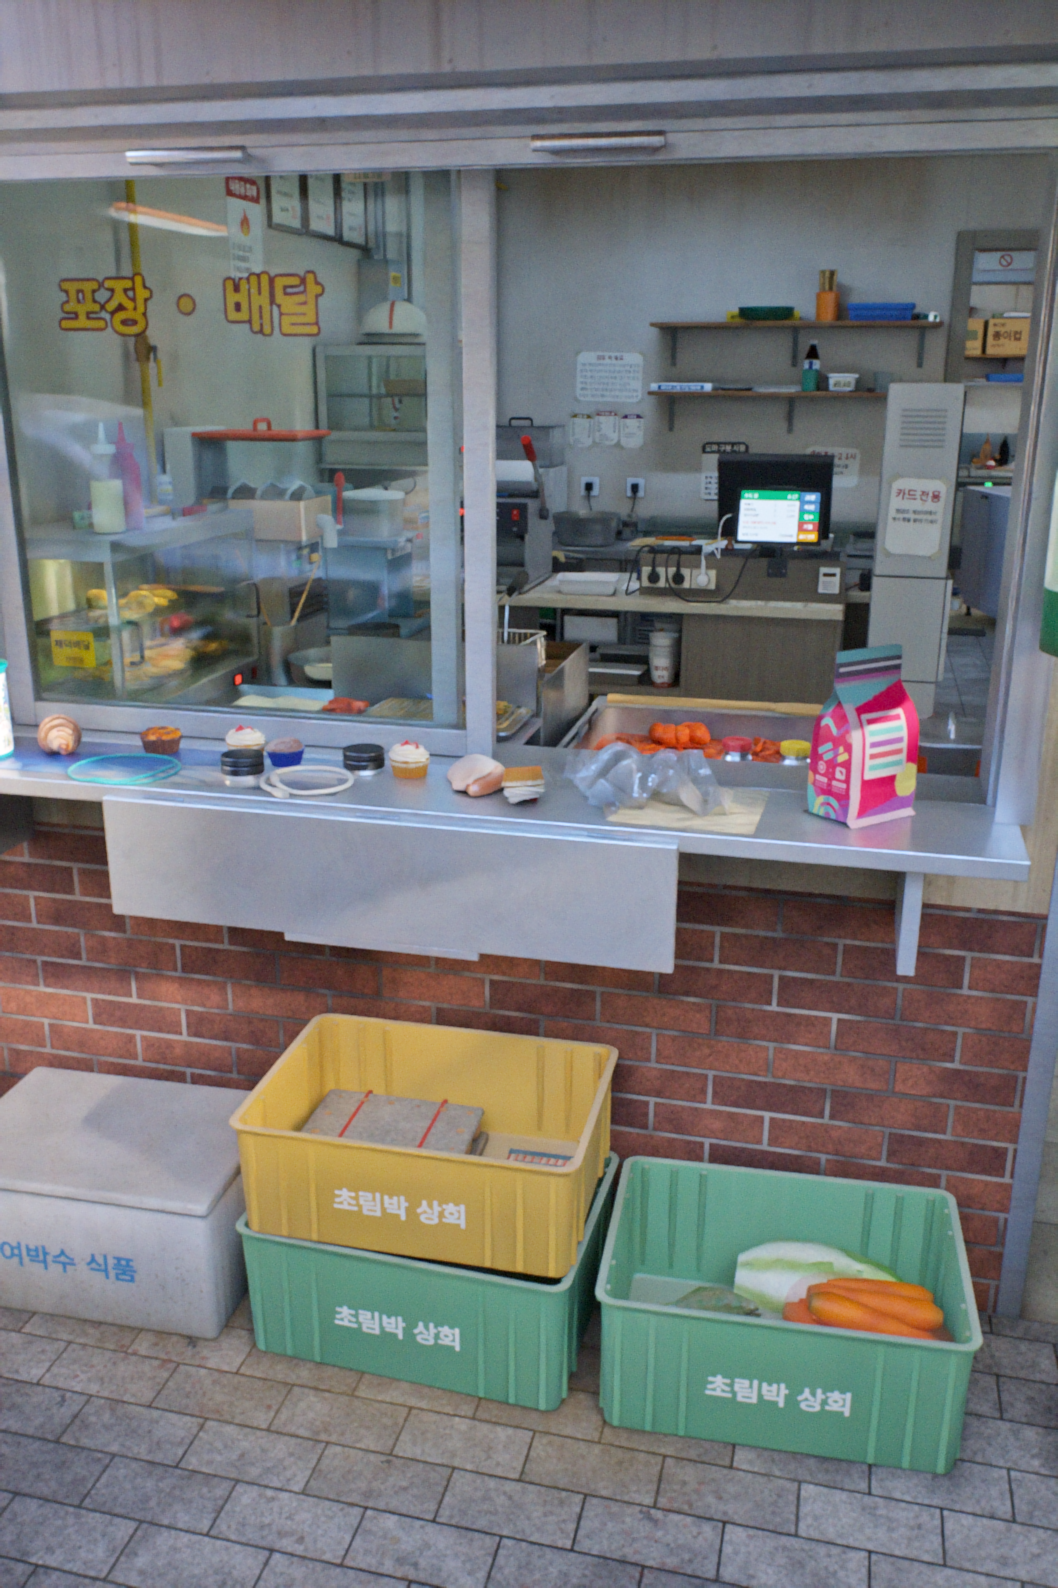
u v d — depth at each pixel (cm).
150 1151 229.9
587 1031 232.9
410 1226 204.5
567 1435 203.6
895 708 194.9
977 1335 190.4
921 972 215.1
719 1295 212.2
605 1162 234.6
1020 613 187.2
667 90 179.7
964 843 187.9
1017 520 193.3
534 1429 204.7
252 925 211.7
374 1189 203.7
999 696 199.4
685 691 404.9
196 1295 220.6
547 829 196.4
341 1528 187.0
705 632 397.9
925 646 383.6
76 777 214.5
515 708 256.9
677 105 180.2
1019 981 211.7
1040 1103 216.6
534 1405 208.1
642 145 175.3
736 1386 198.1
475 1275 202.5
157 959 250.4
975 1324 192.6
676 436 602.4
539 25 172.2
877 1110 224.1
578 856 194.7
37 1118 239.9
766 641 394.4
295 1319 216.2
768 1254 221.2
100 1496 192.1
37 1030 262.2
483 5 173.1
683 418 599.4
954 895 210.1
